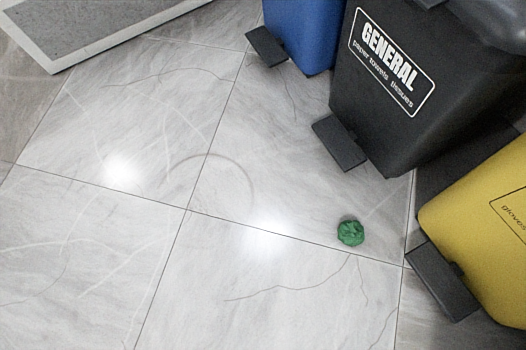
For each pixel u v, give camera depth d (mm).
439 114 410
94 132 762
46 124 782
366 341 551
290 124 731
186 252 634
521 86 397
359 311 570
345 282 591
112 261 638
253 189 676
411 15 364
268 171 690
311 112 740
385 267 596
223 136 732
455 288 527
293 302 584
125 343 578
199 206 670
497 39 282
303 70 755
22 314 611
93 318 598
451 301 518
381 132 560
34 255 654
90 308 606
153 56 843
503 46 282
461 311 513
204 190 683
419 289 577
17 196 710
